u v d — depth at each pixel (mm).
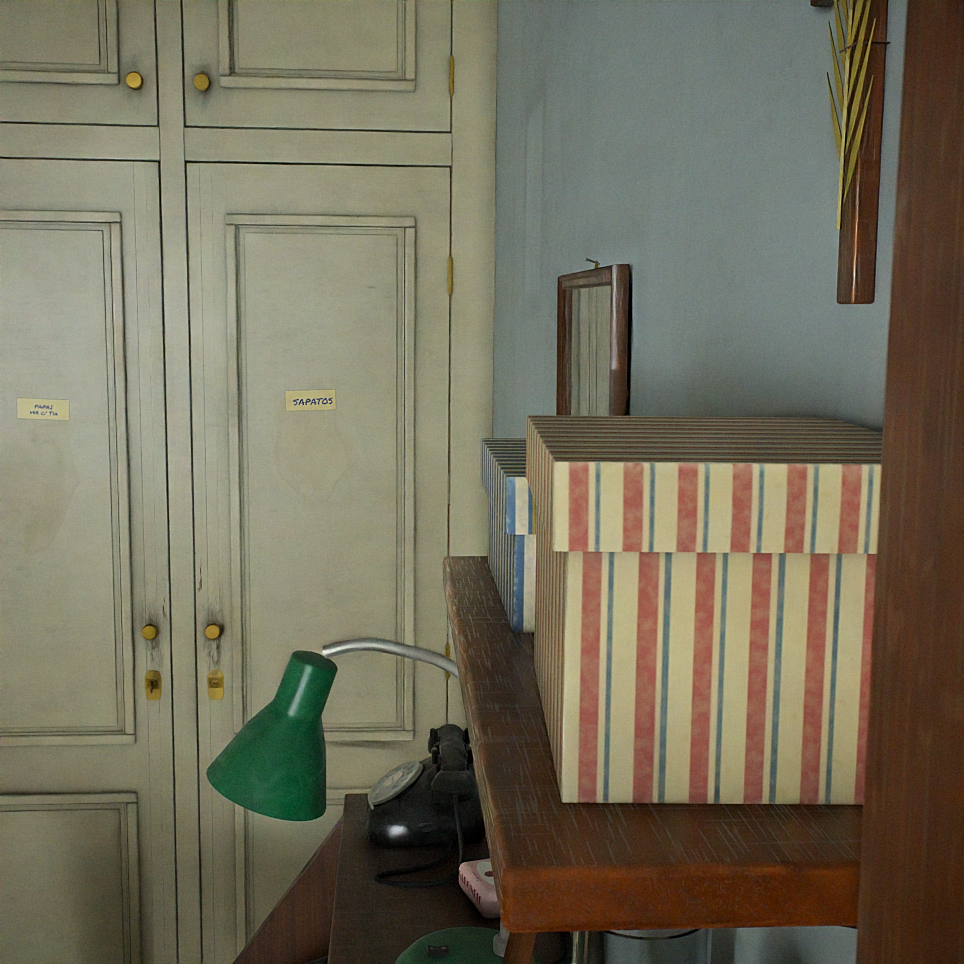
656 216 935
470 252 2425
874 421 510
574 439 405
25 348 2392
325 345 2428
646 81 974
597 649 359
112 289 2384
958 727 102
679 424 462
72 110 2342
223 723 2519
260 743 1173
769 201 654
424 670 2532
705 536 350
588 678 360
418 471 2476
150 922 2565
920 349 110
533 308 1764
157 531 2458
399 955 1304
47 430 2415
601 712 361
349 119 2377
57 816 2519
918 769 110
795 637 359
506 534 586
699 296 803
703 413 792
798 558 356
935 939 107
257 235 2392
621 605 357
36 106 2337
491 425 2473
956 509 103
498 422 2357
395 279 2420
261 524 2467
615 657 359
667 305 897
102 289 2386
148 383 2419
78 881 2540
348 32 2353
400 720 2542
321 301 2416
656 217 935
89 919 2552
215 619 2489
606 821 353
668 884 325
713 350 767
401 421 2461
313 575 2487
